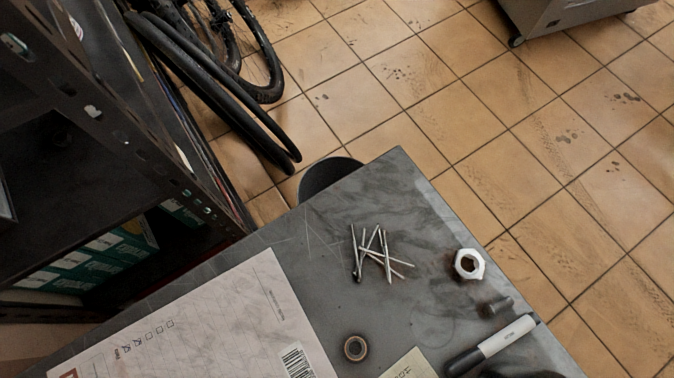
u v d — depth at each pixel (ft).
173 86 4.882
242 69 5.418
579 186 4.747
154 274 2.124
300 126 5.037
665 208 4.644
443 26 5.849
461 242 1.553
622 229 4.519
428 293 1.465
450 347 1.386
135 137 1.086
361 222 1.580
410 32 5.781
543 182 4.760
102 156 1.505
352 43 5.664
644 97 5.358
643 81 5.479
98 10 1.840
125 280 2.107
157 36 2.708
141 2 3.530
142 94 1.634
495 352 1.341
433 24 5.866
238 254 1.515
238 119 2.876
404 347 1.383
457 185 4.721
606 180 4.790
